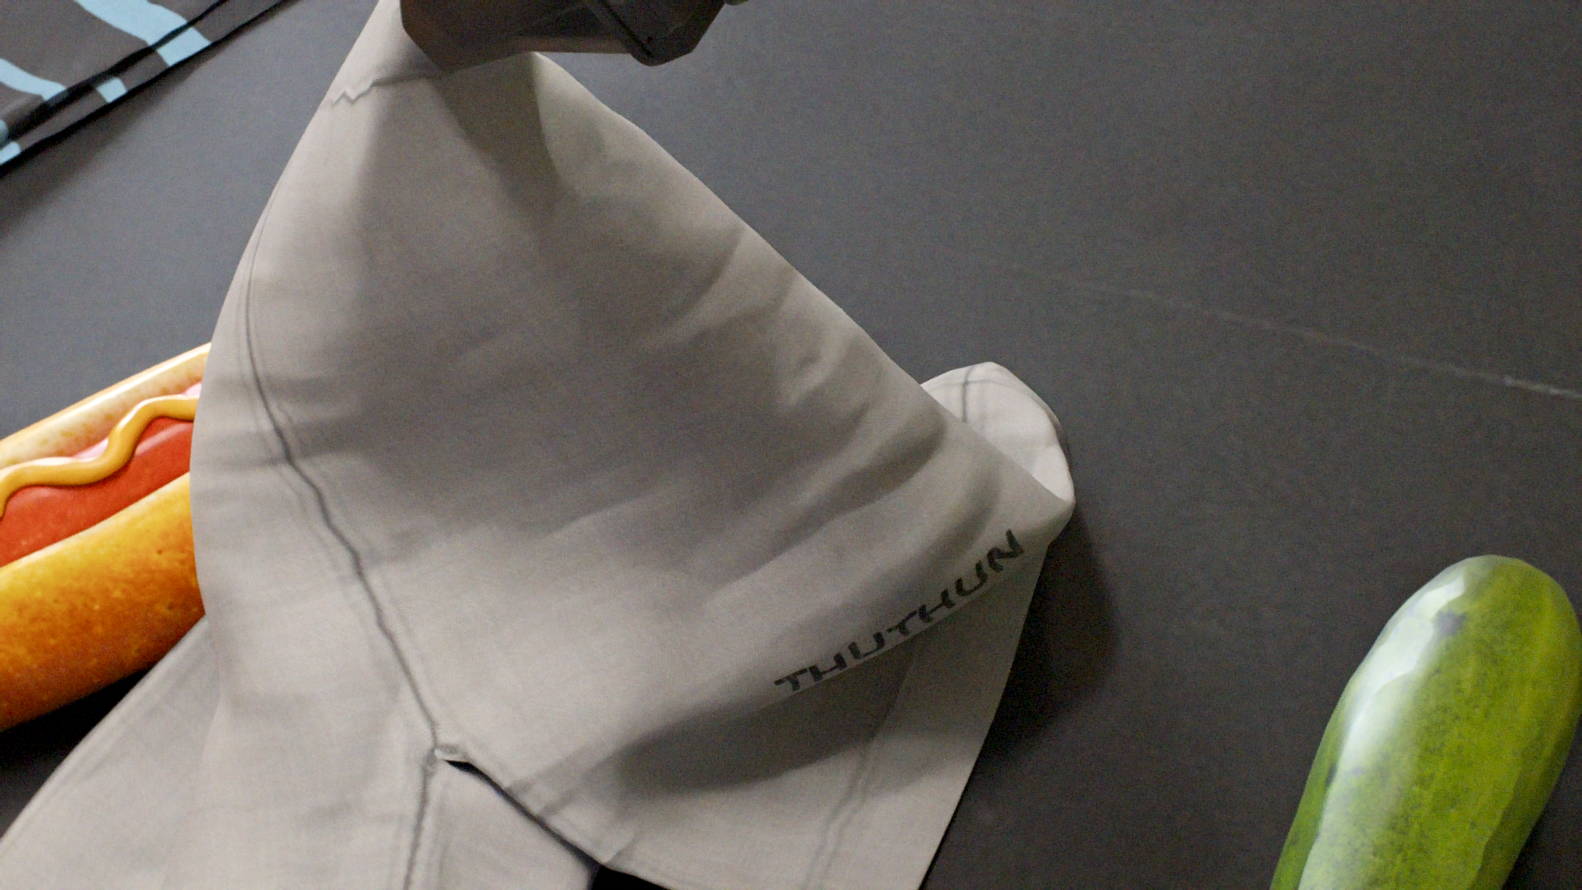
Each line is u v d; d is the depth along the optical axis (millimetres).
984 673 772
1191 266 850
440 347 695
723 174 872
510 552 734
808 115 885
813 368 715
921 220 861
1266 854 742
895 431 725
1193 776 755
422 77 654
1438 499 803
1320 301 843
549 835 722
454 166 667
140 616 749
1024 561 747
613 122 686
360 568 732
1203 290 845
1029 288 846
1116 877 739
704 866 736
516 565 734
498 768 717
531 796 718
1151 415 820
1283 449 813
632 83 893
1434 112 883
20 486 747
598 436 715
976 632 779
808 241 857
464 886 713
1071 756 759
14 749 762
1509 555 792
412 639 729
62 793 741
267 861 725
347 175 674
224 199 868
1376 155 874
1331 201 864
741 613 729
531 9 618
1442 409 820
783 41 902
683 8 556
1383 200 864
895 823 745
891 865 738
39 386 830
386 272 682
